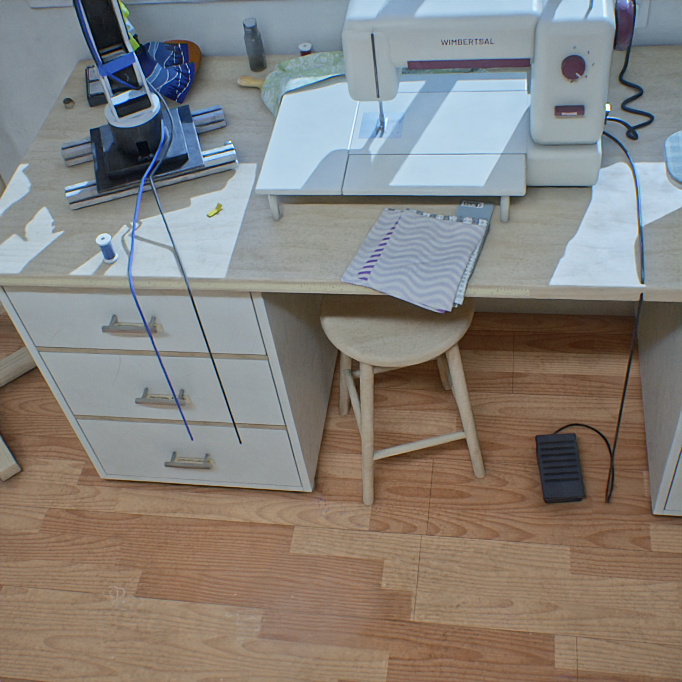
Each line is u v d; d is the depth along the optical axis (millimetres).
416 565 1900
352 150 1486
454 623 1810
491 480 2010
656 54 1690
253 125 1696
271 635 1839
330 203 1527
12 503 2122
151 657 1839
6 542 2055
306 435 1900
